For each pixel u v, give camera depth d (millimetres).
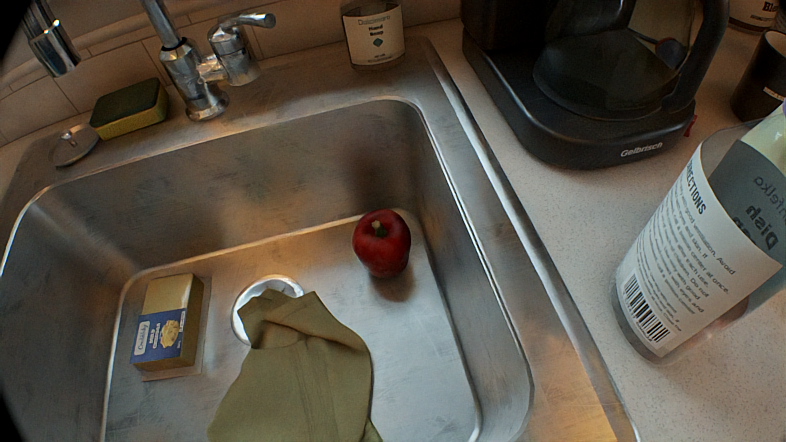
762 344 257
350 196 577
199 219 540
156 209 506
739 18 496
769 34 347
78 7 406
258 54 537
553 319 285
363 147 514
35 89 469
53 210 450
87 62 470
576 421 243
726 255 166
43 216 441
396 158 534
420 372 467
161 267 590
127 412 461
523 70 404
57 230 462
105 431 446
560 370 263
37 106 490
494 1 378
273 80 505
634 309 251
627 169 367
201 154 462
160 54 405
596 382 255
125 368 496
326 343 483
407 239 491
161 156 448
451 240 414
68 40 210
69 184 439
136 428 448
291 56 542
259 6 484
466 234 351
